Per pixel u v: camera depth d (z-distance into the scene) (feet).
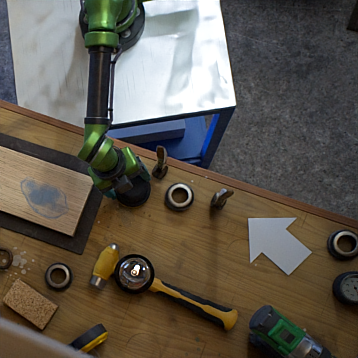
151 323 4.279
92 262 4.414
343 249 4.153
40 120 4.654
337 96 7.210
